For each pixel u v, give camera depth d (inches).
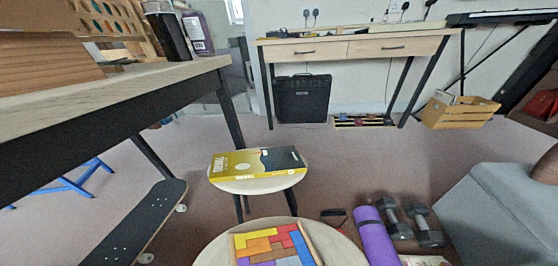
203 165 55.79
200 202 42.90
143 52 20.67
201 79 21.38
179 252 32.89
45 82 9.16
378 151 57.21
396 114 81.64
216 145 66.08
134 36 19.48
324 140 64.98
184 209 40.57
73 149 9.95
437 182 44.38
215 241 14.35
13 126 6.91
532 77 64.46
